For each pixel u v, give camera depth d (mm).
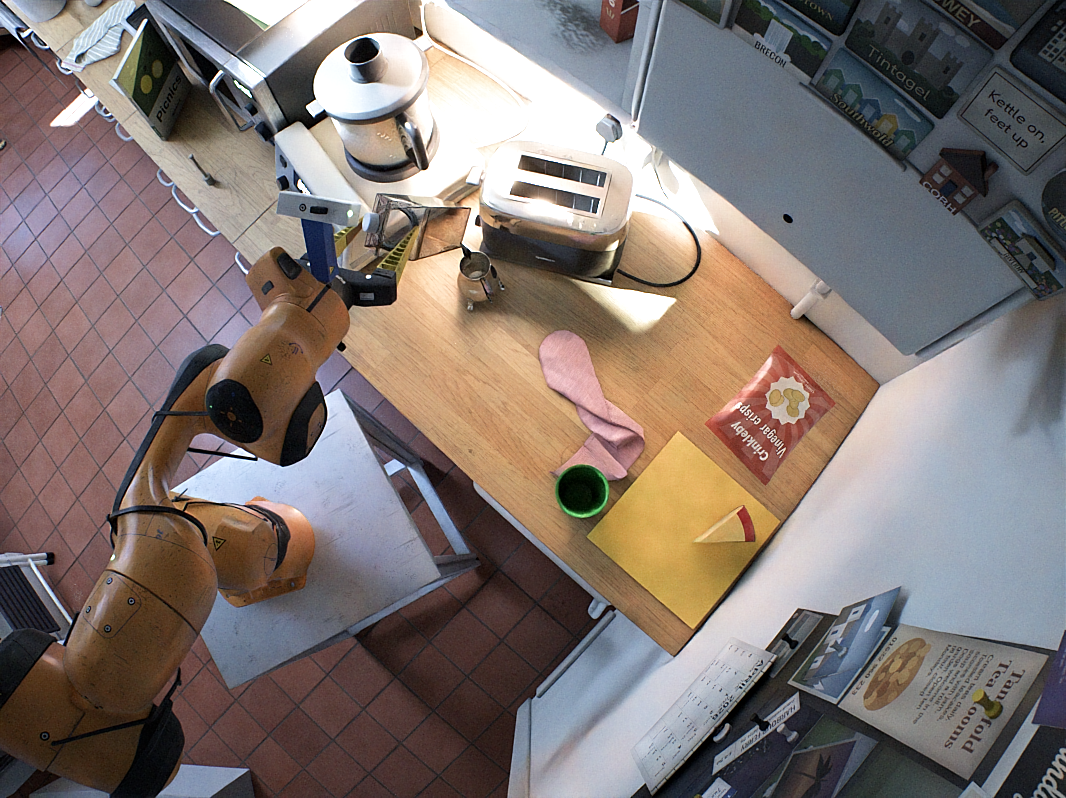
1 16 1697
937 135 362
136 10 1365
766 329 1199
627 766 819
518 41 799
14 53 2535
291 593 1098
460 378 1176
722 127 532
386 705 1853
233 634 1077
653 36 515
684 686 906
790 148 489
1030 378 596
